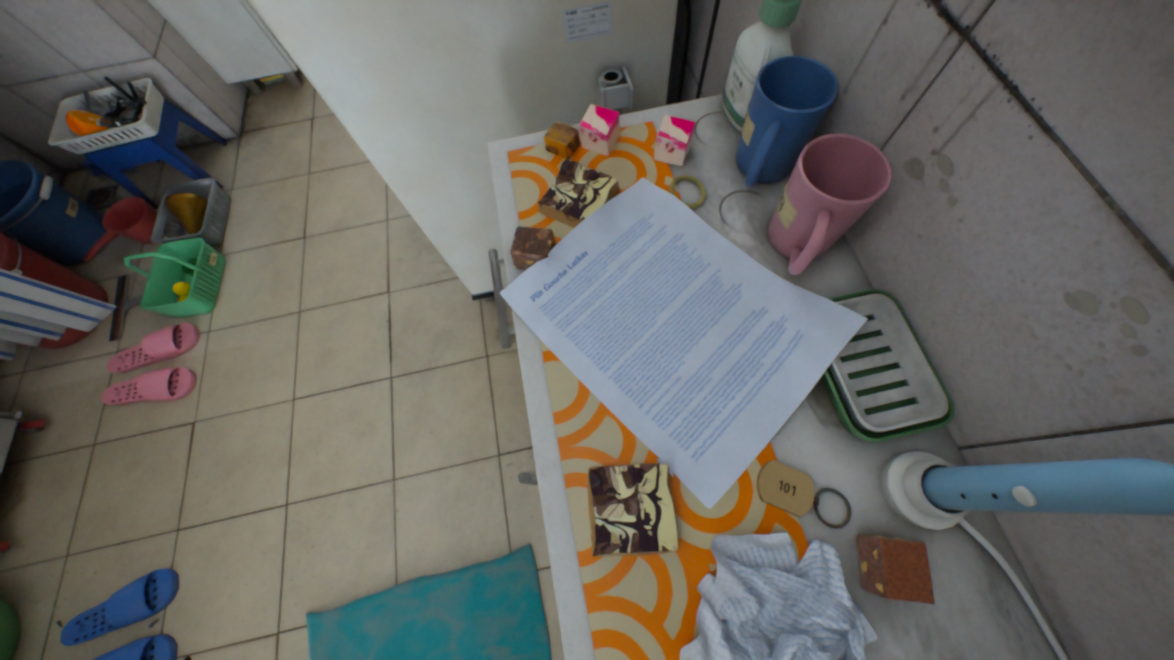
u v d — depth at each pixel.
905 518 0.329
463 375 1.257
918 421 0.335
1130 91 0.205
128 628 1.050
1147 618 0.246
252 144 1.670
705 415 0.370
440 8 0.541
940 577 0.317
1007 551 0.321
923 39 0.304
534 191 0.475
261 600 1.058
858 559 0.322
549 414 0.379
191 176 1.504
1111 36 0.207
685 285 0.419
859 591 0.316
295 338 1.333
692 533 0.336
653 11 0.602
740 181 0.467
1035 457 0.290
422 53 0.586
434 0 0.531
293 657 1.009
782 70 0.407
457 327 1.318
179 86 1.472
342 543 1.098
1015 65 0.250
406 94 0.634
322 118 1.705
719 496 0.343
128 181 1.459
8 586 1.101
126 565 1.105
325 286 1.401
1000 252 0.283
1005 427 0.307
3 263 1.148
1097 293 0.235
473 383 1.246
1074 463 0.218
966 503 0.282
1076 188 0.234
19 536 1.147
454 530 1.097
